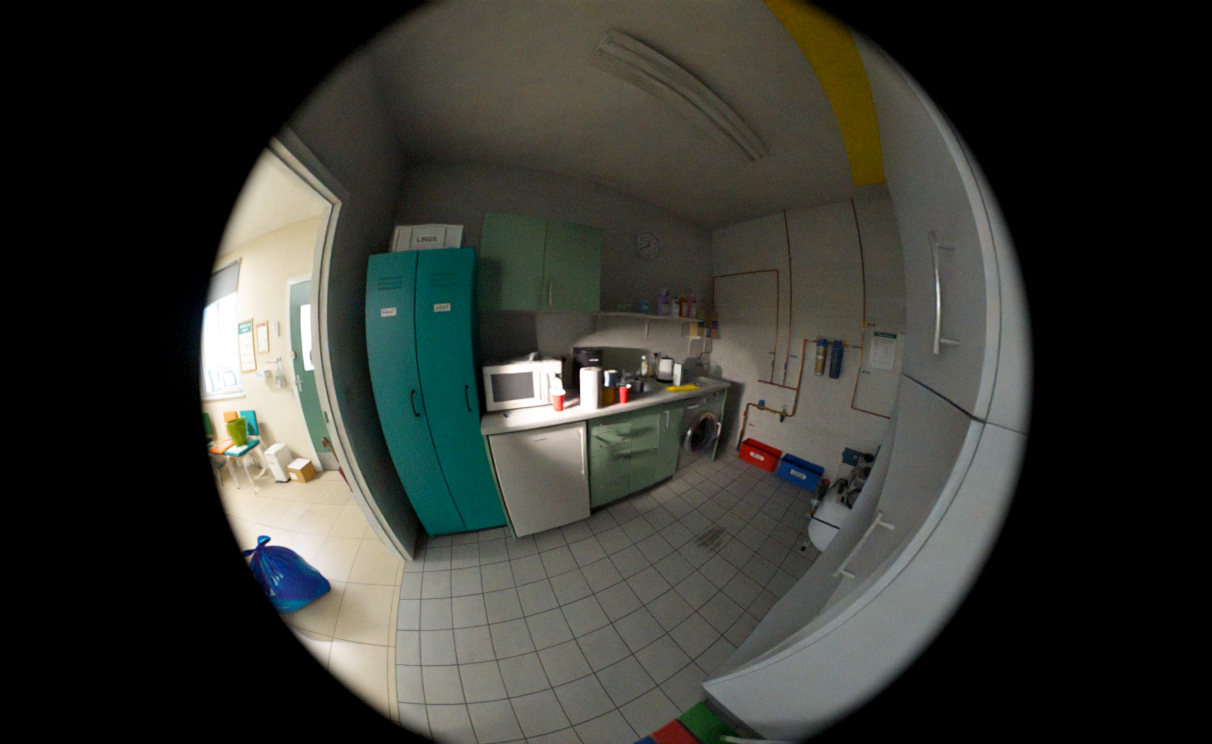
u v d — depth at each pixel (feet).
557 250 4.031
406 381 2.543
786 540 3.205
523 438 3.431
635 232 5.995
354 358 2.093
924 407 0.443
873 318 3.300
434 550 2.694
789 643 0.443
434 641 0.949
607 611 2.292
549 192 4.477
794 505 4.195
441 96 1.118
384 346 2.256
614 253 5.790
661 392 5.309
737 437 7.716
